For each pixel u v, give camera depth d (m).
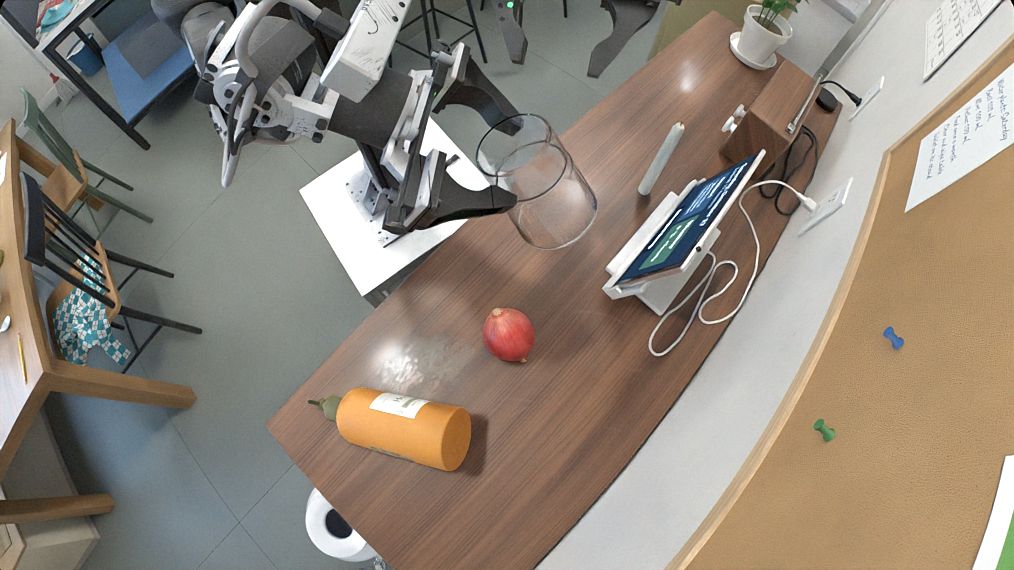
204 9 0.341
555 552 0.491
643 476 0.463
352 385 0.569
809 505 0.175
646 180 0.637
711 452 0.360
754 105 0.584
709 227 0.444
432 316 0.603
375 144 0.259
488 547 0.501
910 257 0.225
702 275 0.629
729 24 0.853
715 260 0.632
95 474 1.180
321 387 0.567
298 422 0.549
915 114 0.354
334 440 0.543
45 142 0.884
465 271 0.626
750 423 0.333
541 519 0.514
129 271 1.488
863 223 0.330
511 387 0.572
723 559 0.205
